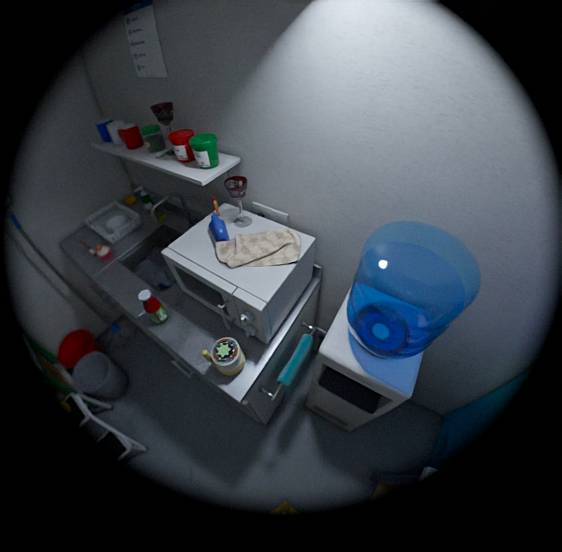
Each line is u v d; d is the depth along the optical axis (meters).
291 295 0.914
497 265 0.631
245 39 0.622
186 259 0.856
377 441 1.275
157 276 1.281
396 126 0.570
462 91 0.450
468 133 0.492
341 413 1.118
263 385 0.936
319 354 0.781
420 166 0.597
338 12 0.475
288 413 1.413
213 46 0.682
